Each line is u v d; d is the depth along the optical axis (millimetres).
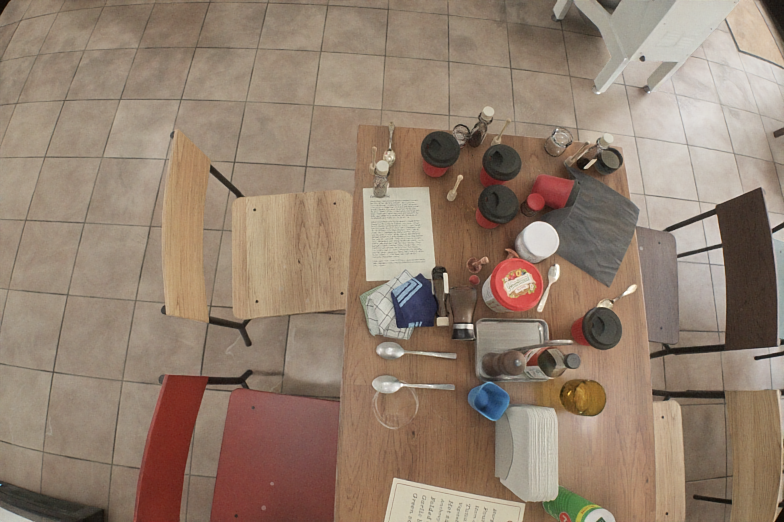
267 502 1055
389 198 983
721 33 2253
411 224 969
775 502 793
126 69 1906
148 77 1899
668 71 1863
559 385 891
